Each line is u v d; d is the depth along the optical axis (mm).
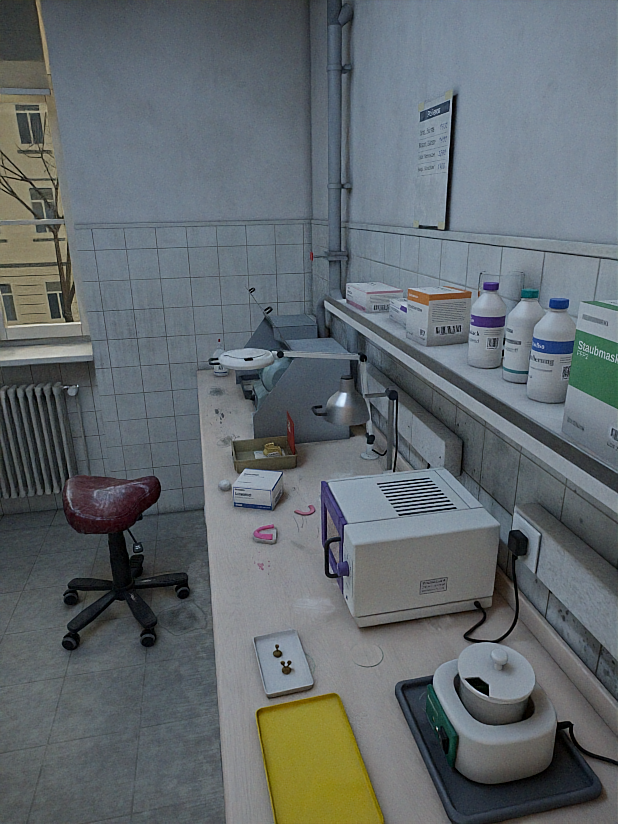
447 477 1344
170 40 2576
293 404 2040
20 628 2436
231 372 3021
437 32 1391
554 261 1007
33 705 2055
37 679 2169
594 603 895
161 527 3190
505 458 1230
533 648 1114
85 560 2901
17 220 2962
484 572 1177
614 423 642
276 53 2678
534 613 1137
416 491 1281
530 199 1075
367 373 2003
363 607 1143
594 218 910
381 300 1587
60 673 2195
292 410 2047
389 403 1533
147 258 2855
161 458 3222
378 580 1128
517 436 763
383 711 981
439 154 1405
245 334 3084
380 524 1151
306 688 1023
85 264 2807
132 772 1804
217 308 3008
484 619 1184
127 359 3001
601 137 880
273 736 935
